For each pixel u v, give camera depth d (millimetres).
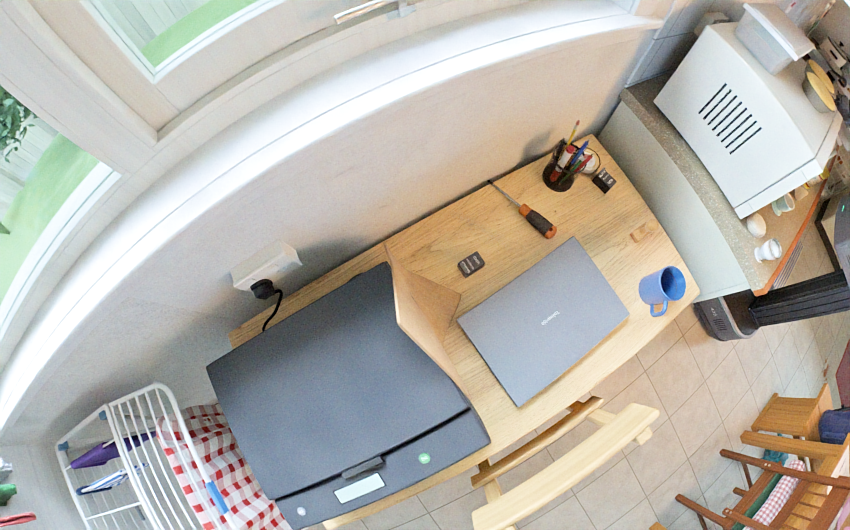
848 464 445
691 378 1303
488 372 644
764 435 1030
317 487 446
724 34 378
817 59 690
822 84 317
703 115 517
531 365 625
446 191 705
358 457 451
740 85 395
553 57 424
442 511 1173
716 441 1199
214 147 322
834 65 744
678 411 1262
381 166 490
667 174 681
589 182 758
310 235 550
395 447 461
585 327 643
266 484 430
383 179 526
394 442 458
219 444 556
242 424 459
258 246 481
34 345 245
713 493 1112
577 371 641
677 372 1315
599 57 495
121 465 753
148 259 289
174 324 505
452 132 508
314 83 342
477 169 686
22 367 231
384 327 507
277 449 450
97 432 674
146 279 341
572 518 1145
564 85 537
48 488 331
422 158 533
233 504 485
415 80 339
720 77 427
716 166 552
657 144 663
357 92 335
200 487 429
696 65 463
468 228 726
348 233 628
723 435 1204
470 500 1187
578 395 627
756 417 1211
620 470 1200
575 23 377
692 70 479
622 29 383
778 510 598
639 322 666
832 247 1409
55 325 258
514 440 605
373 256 710
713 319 1254
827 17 767
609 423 542
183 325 531
